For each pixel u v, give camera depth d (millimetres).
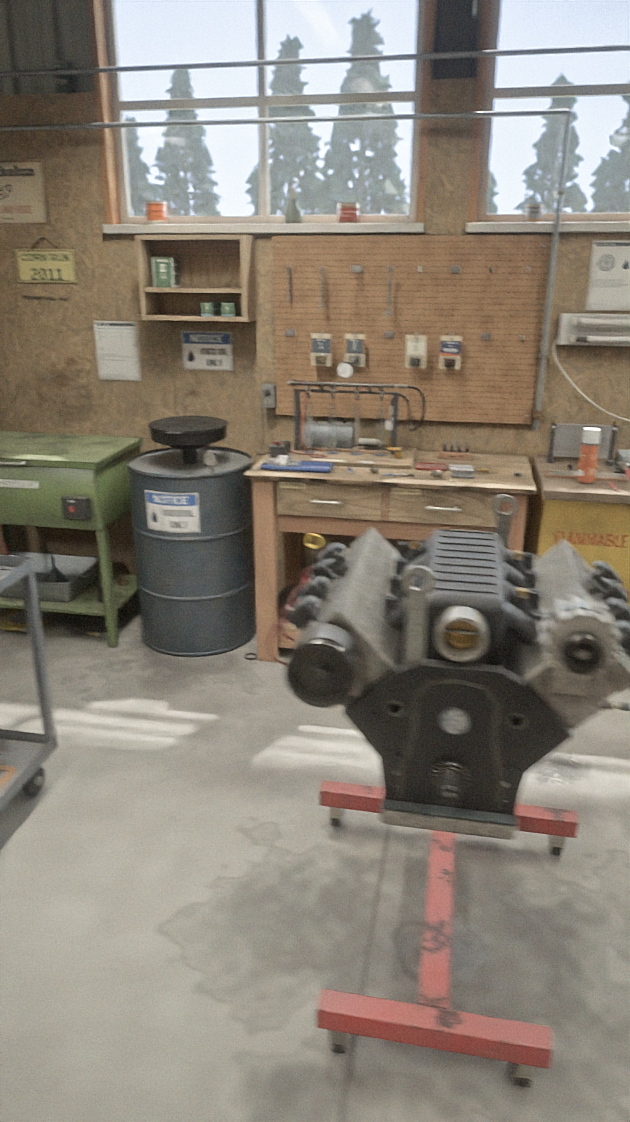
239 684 3478
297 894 2328
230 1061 1842
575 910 2273
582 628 1328
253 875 2399
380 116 3251
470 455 3580
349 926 2216
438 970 1895
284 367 3730
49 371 3986
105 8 3443
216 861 2454
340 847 2514
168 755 2978
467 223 3358
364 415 3737
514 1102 1754
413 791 1593
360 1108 1741
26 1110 1735
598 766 2921
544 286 3394
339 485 3305
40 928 2207
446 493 3230
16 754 2716
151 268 3650
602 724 3185
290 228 3500
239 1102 1752
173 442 3472
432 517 3277
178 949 2141
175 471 3529
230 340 3754
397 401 3523
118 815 2656
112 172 3628
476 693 1489
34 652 2613
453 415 3658
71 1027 1923
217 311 3625
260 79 3424
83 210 3674
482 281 3434
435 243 3416
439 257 3433
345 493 3312
